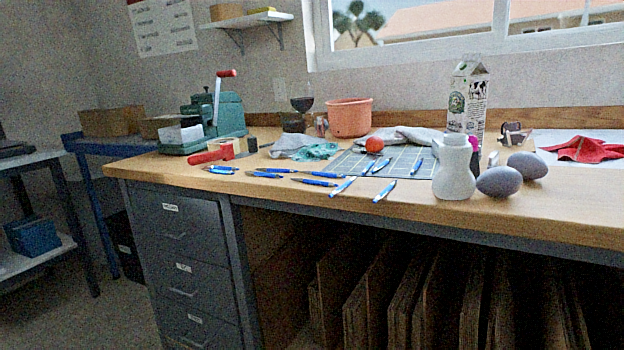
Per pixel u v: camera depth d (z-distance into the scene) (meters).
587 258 0.567
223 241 1.035
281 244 1.297
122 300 1.921
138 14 1.995
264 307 1.142
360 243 1.418
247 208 1.107
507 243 0.623
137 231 1.286
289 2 1.491
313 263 1.427
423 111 1.309
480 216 0.598
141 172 1.100
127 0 2.006
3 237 2.038
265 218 1.196
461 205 0.626
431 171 0.815
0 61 2.017
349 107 1.204
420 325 0.938
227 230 1.013
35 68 2.161
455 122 0.911
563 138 0.993
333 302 1.220
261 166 1.010
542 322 1.029
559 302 0.806
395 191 0.721
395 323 0.993
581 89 1.078
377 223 0.750
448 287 1.361
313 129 1.523
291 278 1.281
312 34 1.554
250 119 1.763
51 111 2.250
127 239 1.933
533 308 1.284
